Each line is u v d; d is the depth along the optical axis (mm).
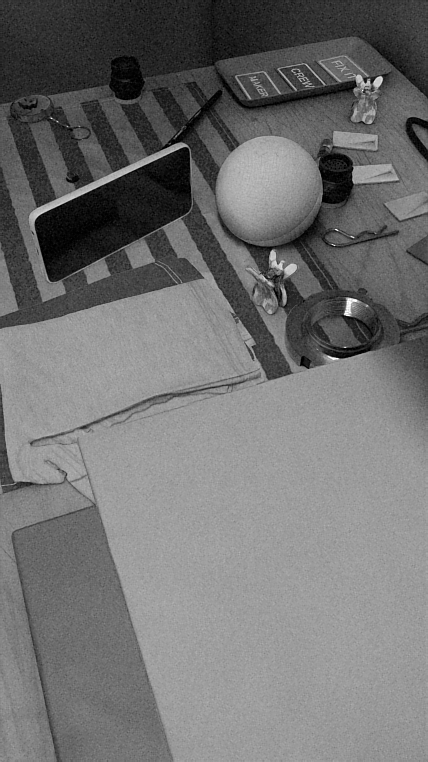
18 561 425
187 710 287
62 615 403
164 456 364
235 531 337
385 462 362
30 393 514
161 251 655
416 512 344
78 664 386
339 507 346
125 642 394
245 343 572
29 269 639
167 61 1512
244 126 791
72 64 1445
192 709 287
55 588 413
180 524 340
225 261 646
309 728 283
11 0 1314
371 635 306
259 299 603
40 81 1448
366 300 594
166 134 779
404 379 397
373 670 297
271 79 847
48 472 497
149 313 564
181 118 800
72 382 524
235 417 380
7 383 520
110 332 550
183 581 322
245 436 372
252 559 328
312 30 1078
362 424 377
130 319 557
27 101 796
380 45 917
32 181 724
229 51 1429
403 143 770
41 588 413
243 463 362
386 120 800
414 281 631
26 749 391
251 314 603
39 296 617
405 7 845
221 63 848
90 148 762
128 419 516
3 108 815
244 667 298
